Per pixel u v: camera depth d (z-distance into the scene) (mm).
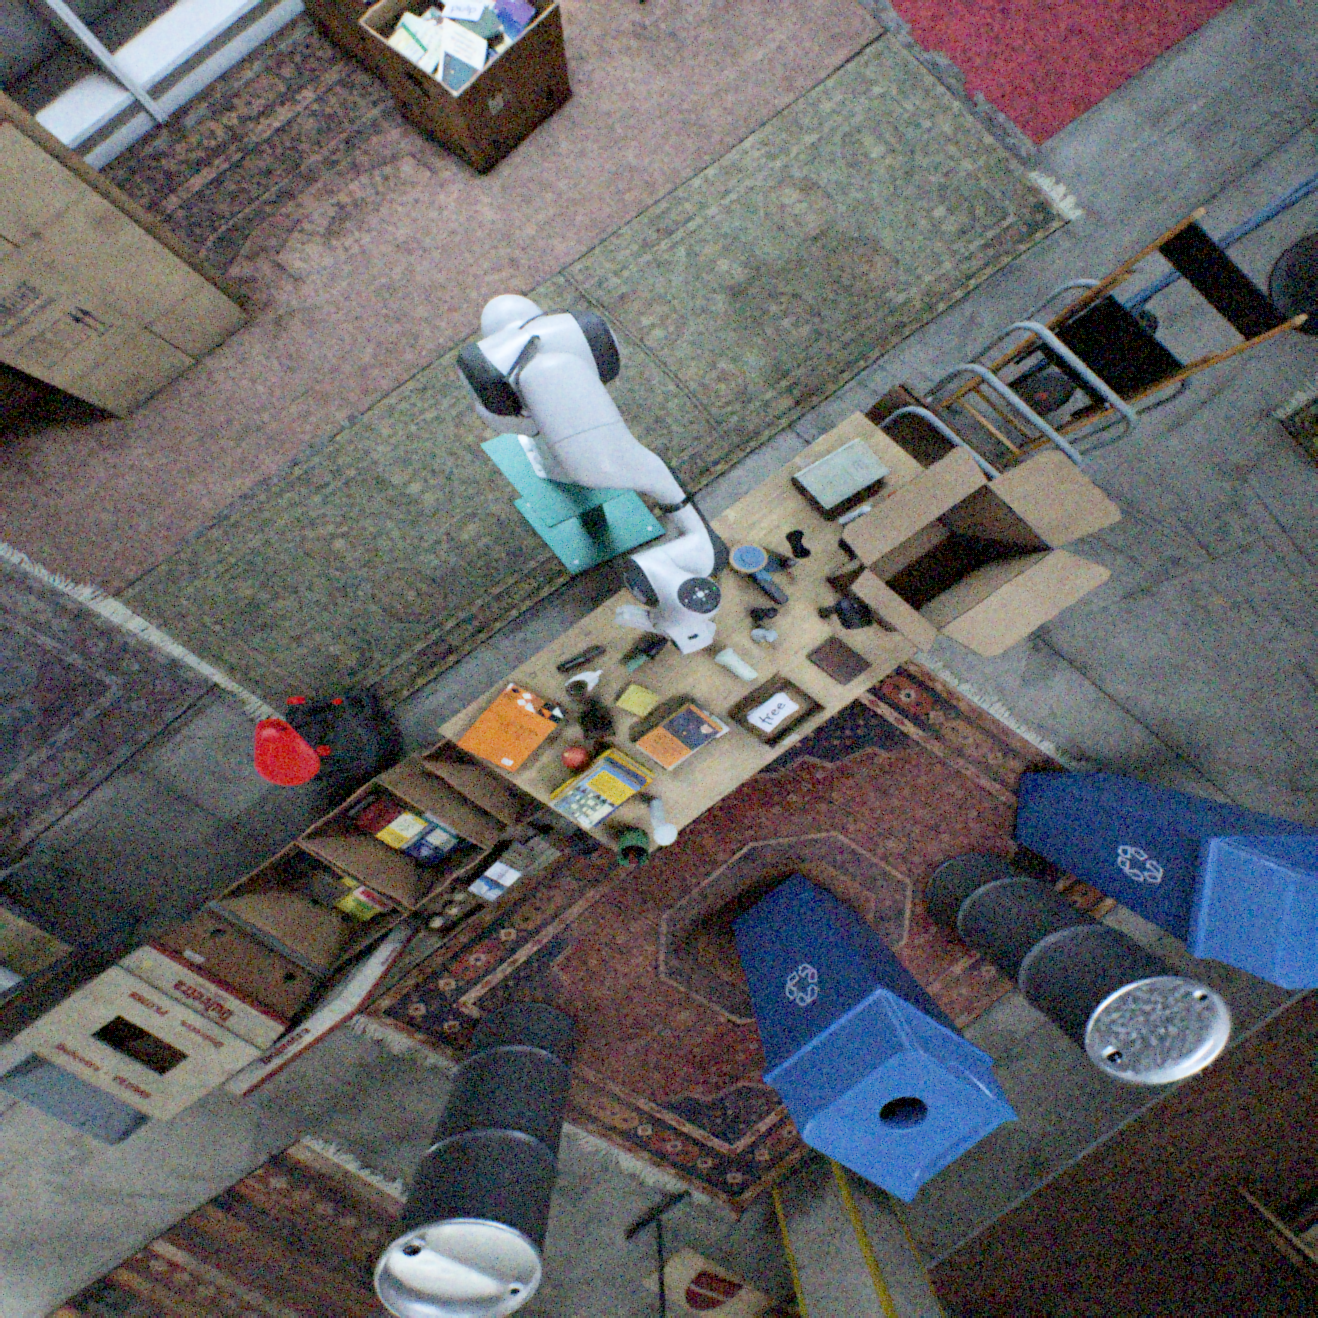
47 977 1637
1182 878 1382
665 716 1130
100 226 1285
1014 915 1649
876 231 1742
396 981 1925
